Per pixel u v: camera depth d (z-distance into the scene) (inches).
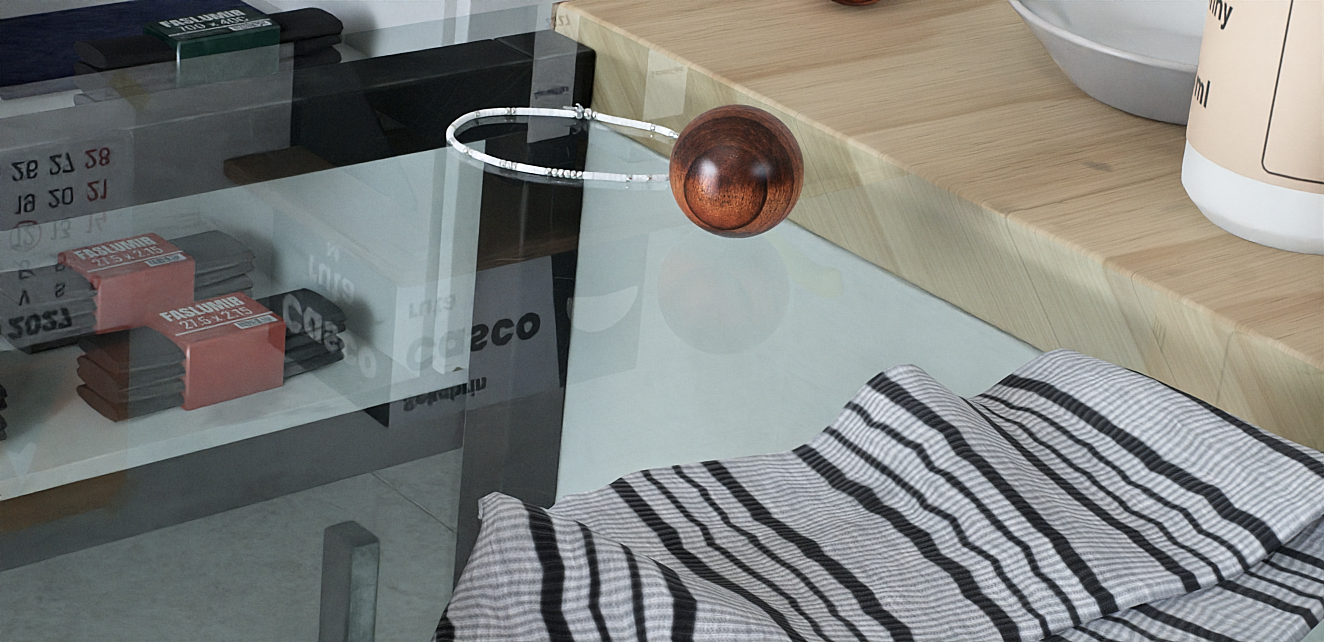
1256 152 27.05
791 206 26.14
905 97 30.60
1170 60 31.70
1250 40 26.82
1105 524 21.06
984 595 19.91
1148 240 27.39
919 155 28.96
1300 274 26.97
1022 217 27.63
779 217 26.09
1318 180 26.90
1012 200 28.03
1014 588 20.00
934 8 33.71
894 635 19.27
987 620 19.61
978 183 28.38
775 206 25.92
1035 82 31.51
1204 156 27.58
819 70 31.16
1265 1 26.60
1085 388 22.71
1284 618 20.32
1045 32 30.32
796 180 26.03
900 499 21.04
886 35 32.56
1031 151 29.41
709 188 25.78
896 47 32.18
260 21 91.55
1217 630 20.06
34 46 94.16
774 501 21.24
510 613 18.78
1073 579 20.11
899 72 31.37
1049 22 31.59
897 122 29.83
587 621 18.67
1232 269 26.91
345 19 97.75
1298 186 26.96
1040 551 20.32
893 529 20.70
